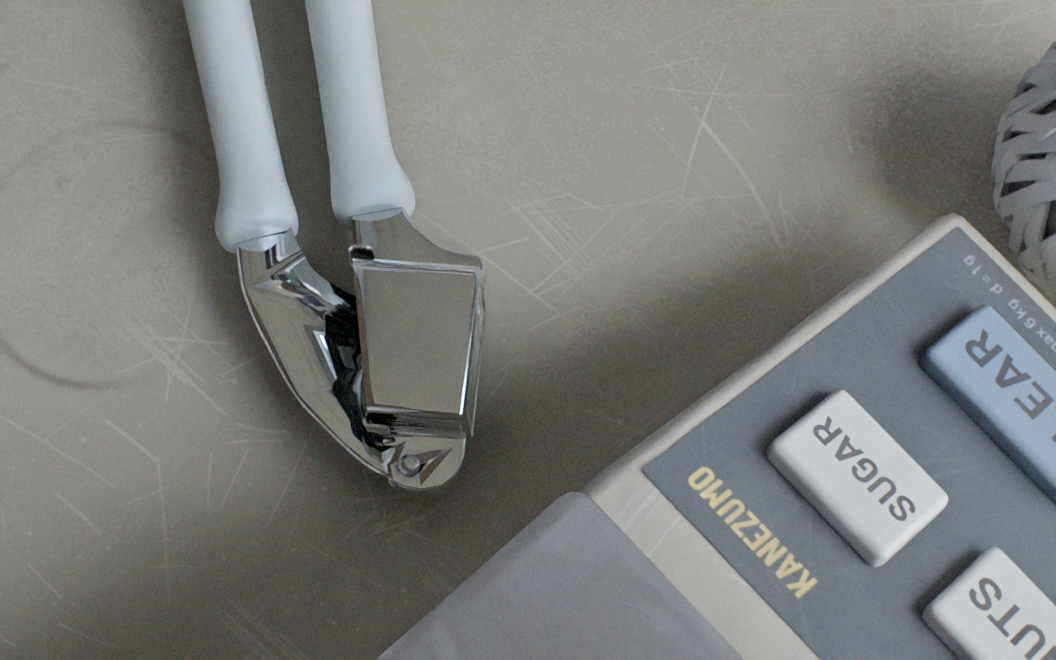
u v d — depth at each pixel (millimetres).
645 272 466
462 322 436
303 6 490
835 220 468
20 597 447
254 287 452
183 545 449
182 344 464
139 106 483
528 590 337
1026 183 428
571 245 468
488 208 472
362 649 441
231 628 443
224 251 471
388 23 488
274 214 450
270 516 451
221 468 455
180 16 491
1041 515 383
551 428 455
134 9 492
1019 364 396
